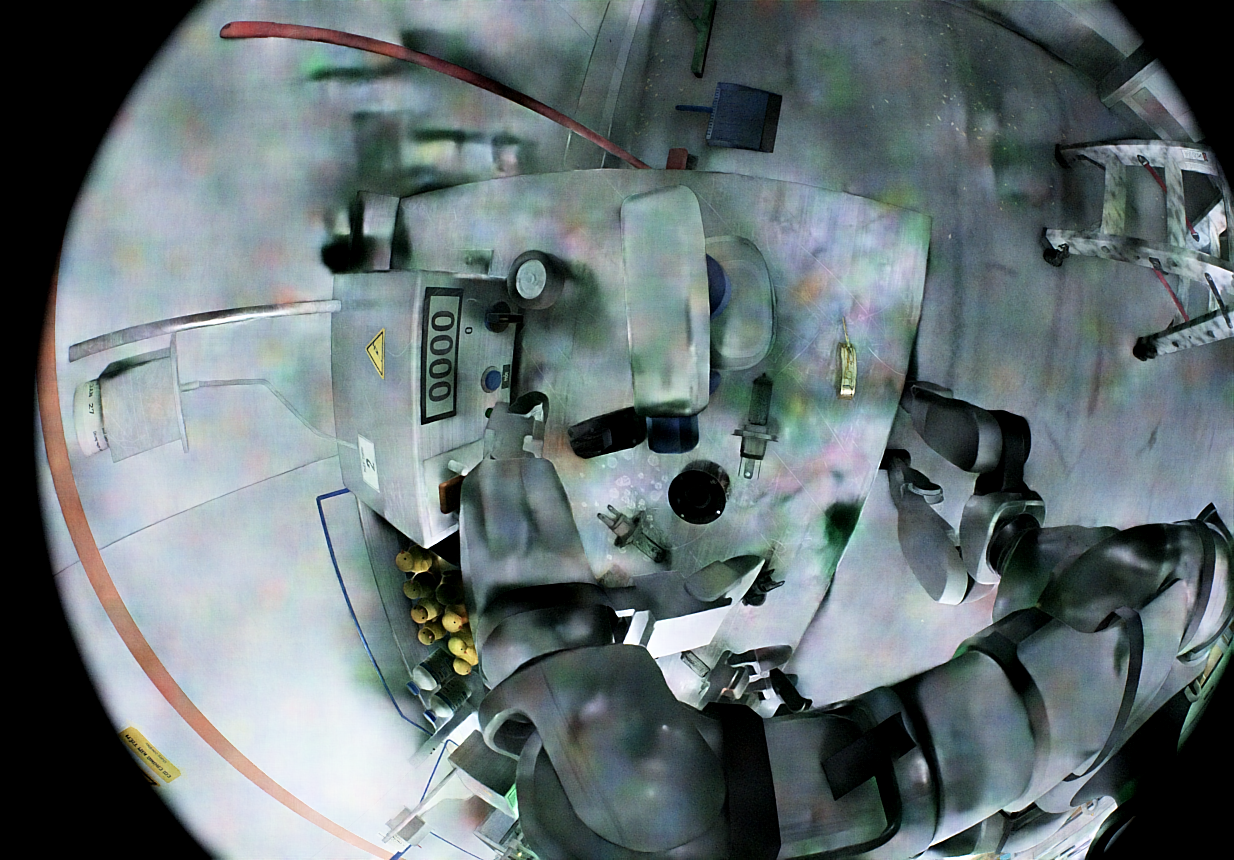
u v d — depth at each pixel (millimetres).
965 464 423
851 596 1198
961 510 995
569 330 389
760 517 361
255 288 315
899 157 831
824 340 305
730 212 307
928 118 744
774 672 282
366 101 346
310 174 328
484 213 397
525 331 410
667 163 1000
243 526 348
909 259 261
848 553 1173
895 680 1189
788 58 846
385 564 595
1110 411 674
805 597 362
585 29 693
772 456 344
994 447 378
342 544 561
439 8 333
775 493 350
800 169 960
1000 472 374
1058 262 640
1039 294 747
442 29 374
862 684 1249
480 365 365
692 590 138
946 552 470
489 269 407
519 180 371
